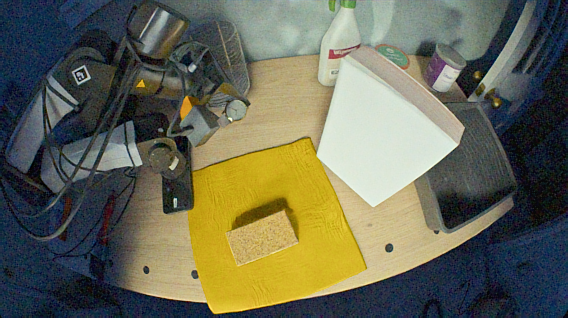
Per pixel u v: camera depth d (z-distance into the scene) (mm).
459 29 447
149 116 289
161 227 341
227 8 406
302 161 394
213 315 899
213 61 272
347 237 320
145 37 162
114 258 302
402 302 859
